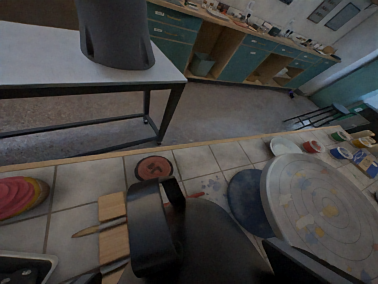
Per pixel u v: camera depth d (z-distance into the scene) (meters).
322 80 2.679
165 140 1.283
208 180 0.266
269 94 2.632
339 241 0.146
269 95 2.605
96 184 0.207
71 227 0.171
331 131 0.565
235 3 1.503
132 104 1.424
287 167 0.190
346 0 1.749
